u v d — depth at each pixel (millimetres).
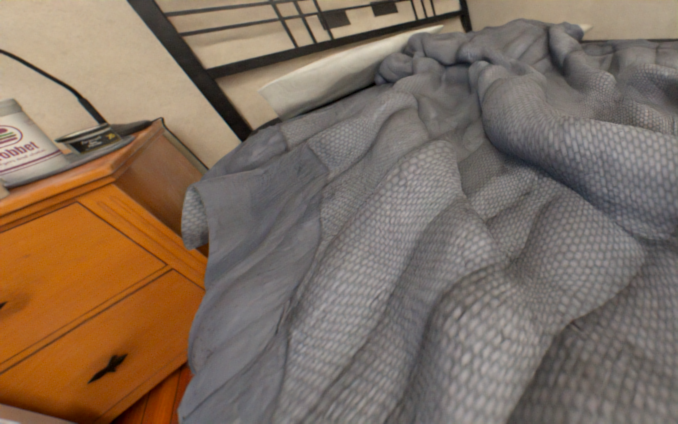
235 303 221
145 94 693
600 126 245
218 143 829
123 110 668
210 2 764
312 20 990
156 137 628
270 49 899
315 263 243
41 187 380
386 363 182
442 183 285
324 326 202
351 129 445
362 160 427
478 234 211
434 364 149
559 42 692
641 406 123
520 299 181
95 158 458
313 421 157
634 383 132
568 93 543
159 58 703
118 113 662
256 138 544
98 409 464
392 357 184
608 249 208
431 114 521
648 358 145
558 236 225
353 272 227
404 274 226
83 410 450
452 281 180
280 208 346
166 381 564
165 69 715
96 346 452
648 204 206
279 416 163
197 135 787
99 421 467
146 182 520
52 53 575
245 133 834
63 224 407
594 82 486
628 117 392
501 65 626
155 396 541
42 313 403
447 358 145
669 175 196
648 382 134
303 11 961
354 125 453
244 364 187
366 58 809
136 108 685
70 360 431
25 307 390
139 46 673
